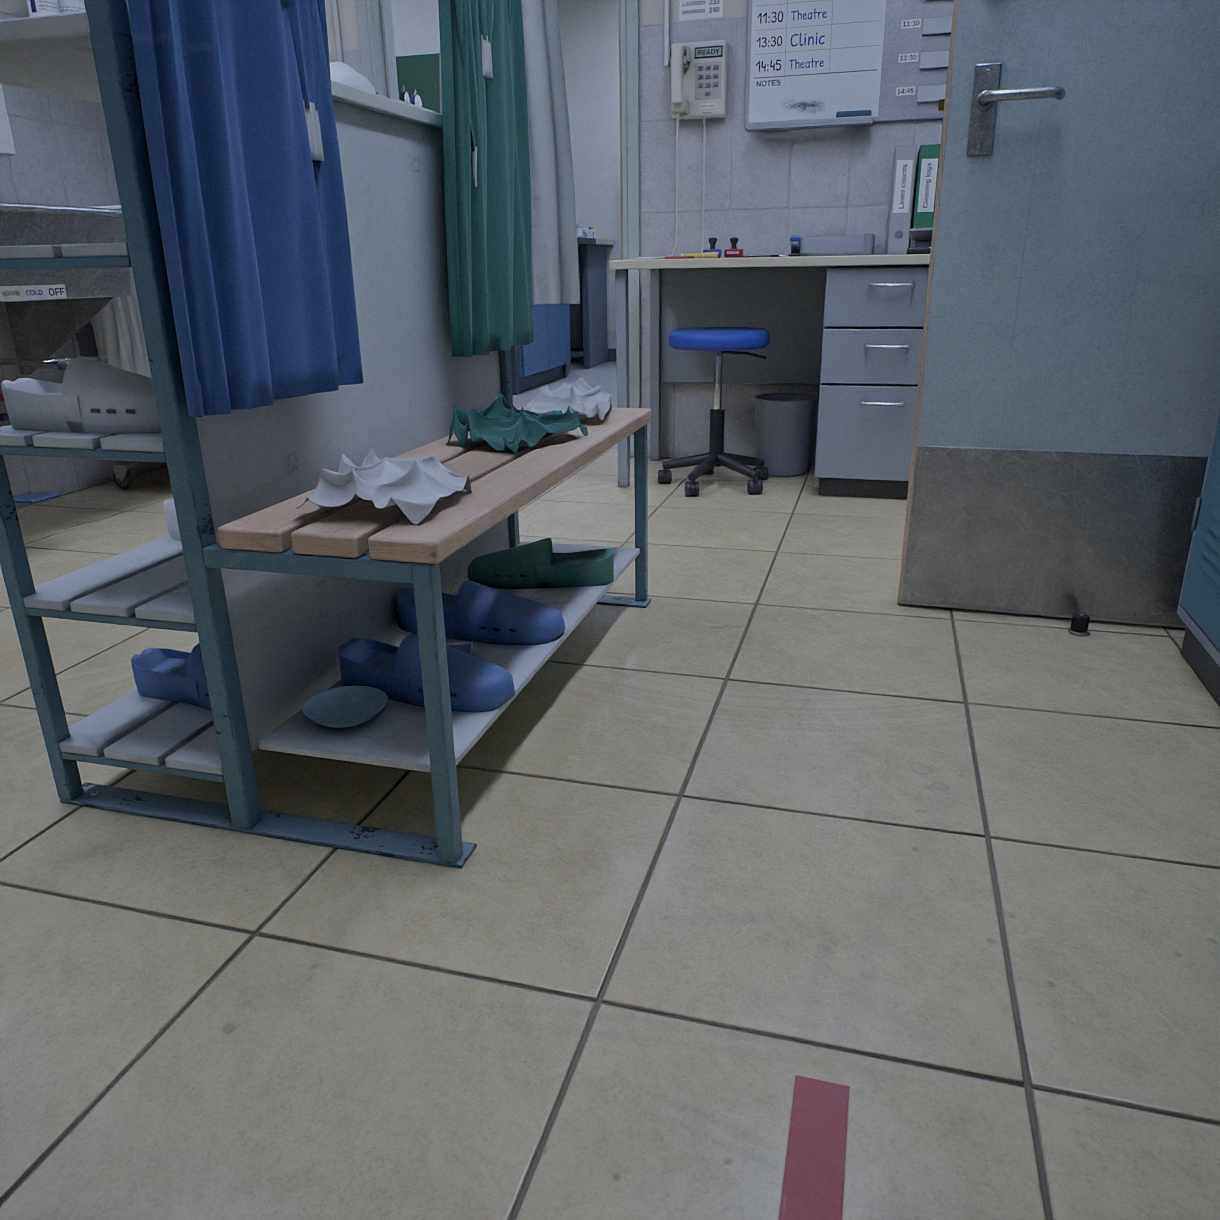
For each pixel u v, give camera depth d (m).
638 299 3.541
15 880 1.203
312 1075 0.904
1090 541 1.926
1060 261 1.779
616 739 1.531
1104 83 1.668
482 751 1.501
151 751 1.311
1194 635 1.754
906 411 2.903
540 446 1.606
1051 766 1.428
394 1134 0.841
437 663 1.113
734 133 3.274
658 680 1.745
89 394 1.163
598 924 1.103
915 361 2.848
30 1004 0.998
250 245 1.089
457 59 1.582
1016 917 1.103
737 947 1.062
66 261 1.069
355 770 1.452
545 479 1.393
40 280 2.562
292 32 1.141
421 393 1.699
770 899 1.141
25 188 3.050
